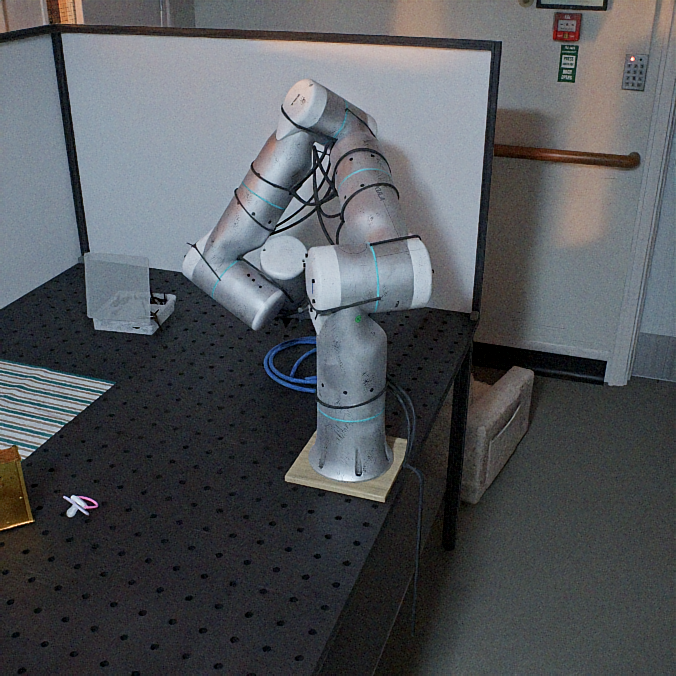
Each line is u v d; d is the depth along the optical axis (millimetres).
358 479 1496
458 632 2187
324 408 1474
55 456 1590
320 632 1197
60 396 1790
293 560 1333
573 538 2521
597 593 2311
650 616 2231
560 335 3358
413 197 2089
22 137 2173
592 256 3177
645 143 2938
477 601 2288
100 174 2375
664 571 2388
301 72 2047
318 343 1434
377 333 1424
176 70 2157
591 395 3284
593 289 3231
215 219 2311
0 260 2166
